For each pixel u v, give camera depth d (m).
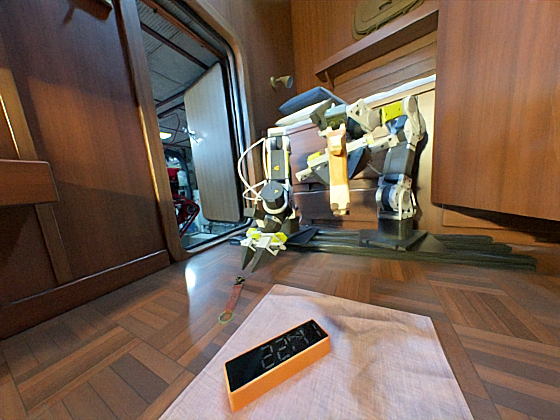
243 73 1.021
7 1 0.373
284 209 0.496
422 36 1.139
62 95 0.435
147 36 0.952
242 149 1.114
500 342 0.261
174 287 0.496
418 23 1.035
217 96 1.144
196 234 2.014
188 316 0.374
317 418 0.194
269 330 0.317
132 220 0.556
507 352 0.246
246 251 0.496
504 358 0.239
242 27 1.036
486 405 0.194
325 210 0.946
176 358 0.281
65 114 0.439
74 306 0.441
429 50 1.125
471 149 0.454
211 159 1.310
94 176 0.482
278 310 0.365
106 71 0.506
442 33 0.520
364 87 1.374
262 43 1.222
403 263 0.511
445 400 0.200
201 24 0.858
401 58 1.219
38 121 0.404
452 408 0.193
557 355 0.237
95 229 0.483
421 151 0.678
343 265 0.532
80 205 0.459
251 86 1.107
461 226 0.631
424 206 0.701
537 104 0.325
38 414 0.224
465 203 0.481
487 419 0.183
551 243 0.533
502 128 0.383
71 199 0.446
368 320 0.319
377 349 0.265
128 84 0.551
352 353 0.262
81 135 0.462
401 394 0.209
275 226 0.493
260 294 0.426
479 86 0.425
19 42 0.384
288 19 1.604
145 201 0.588
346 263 0.543
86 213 0.468
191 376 0.252
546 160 0.318
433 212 0.687
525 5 0.334
